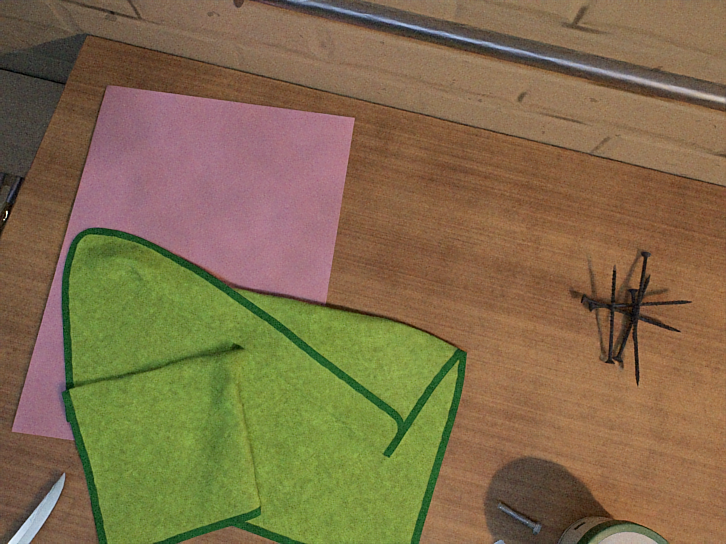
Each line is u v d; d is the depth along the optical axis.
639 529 0.486
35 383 0.569
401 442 0.564
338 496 0.551
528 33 0.494
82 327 0.581
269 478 0.552
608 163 0.643
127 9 0.609
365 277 0.606
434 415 0.571
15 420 0.561
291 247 0.608
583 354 0.591
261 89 0.656
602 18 0.457
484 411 0.575
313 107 0.652
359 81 0.629
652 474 0.564
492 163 0.640
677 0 0.423
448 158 0.640
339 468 0.557
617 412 0.578
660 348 0.594
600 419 0.576
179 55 0.671
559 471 0.563
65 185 0.624
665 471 0.565
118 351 0.576
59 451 0.558
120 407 0.559
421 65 0.574
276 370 0.563
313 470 0.555
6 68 0.823
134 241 0.601
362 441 0.564
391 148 0.642
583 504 0.556
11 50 0.766
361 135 0.645
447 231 0.620
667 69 0.493
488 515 0.552
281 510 0.547
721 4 0.416
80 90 0.651
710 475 0.565
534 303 0.603
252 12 0.561
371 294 0.602
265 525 0.544
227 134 0.638
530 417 0.575
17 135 0.799
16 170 0.786
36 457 0.556
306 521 0.545
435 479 0.557
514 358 0.589
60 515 0.544
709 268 0.616
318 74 0.636
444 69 0.571
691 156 0.607
